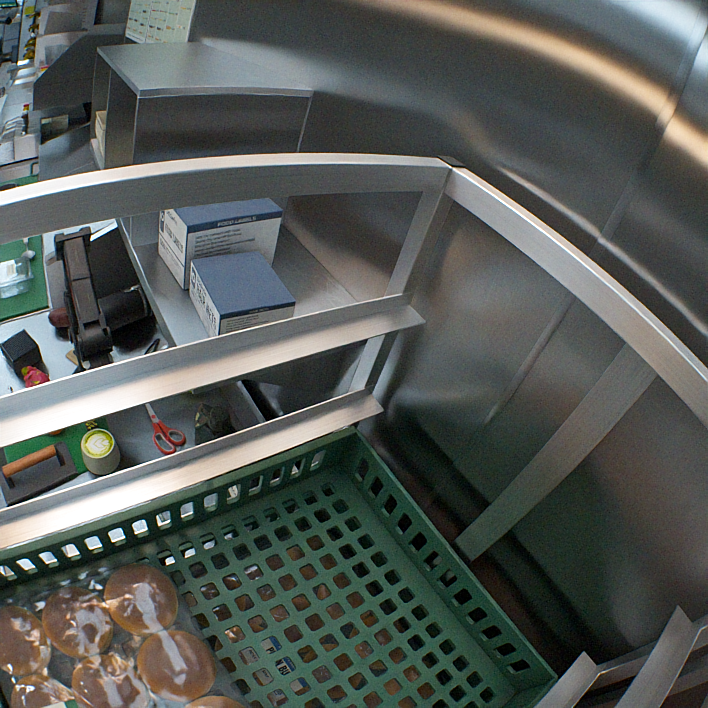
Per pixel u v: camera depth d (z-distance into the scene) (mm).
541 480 450
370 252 653
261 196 333
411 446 689
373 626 570
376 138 578
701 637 285
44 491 852
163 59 687
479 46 406
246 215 605
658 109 285
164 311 582
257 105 617
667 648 290
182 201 295
